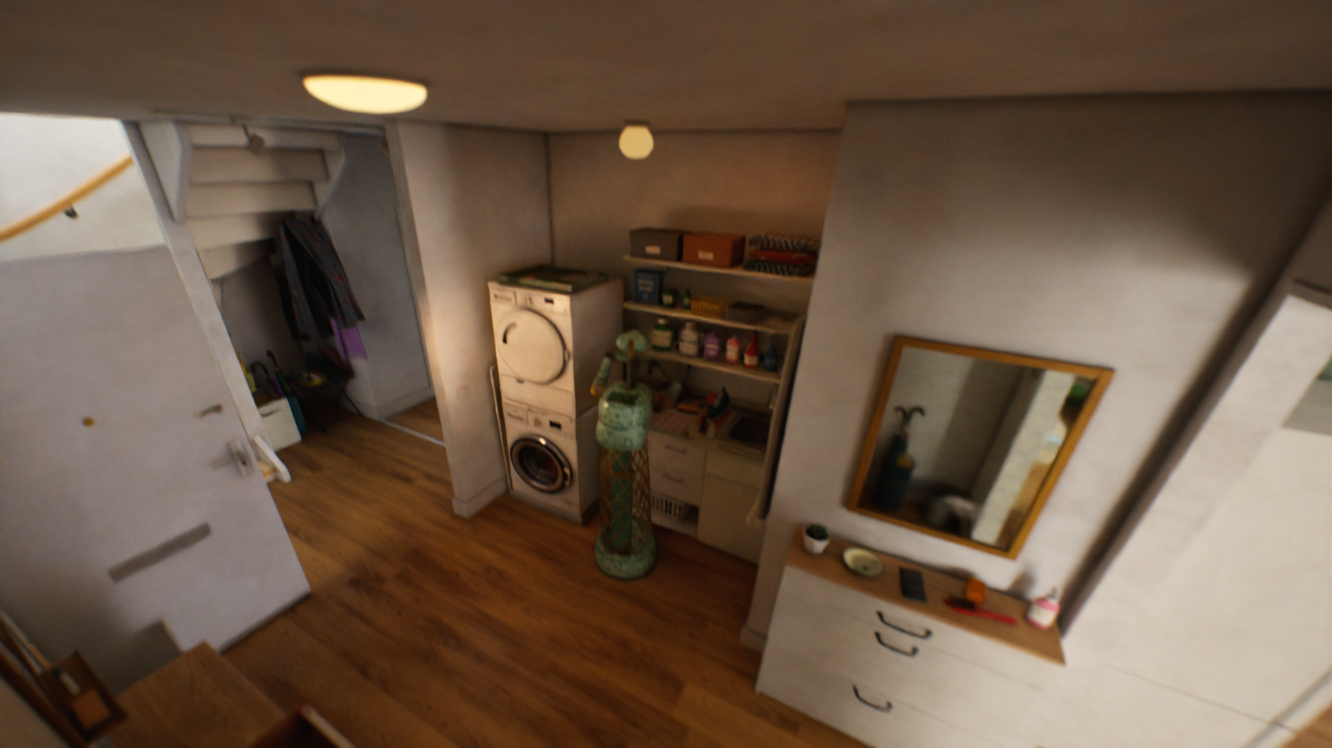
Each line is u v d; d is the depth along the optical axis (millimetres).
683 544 3225
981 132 1304
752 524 2301
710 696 2300
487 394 3295
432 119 2353
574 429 3012
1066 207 1280
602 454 2633
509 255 3155
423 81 1195
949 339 1537
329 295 3944
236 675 1913
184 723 1743
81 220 3347
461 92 1404
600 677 2375
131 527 2000
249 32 760
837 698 2044
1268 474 1379
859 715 2022
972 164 1339
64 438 1766
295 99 1630
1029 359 1434
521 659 2453
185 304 1974
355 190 3939
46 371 1686
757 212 2728
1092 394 1393
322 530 3271
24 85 1360
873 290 1587
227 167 3008
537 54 889
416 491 3681
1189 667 1677
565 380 2889
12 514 1698
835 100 1407
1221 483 1271
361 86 1097
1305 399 1503
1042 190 1290
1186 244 1199
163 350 1950
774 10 610
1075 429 1447
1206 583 1556
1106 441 1441
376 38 790
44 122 3097
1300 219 1093
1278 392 1151
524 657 2463
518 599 2791
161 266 1881
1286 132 1054
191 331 2013
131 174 3506
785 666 2119
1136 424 1390
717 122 2214
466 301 2936
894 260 1524
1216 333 1235
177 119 2576
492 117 2190
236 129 2818
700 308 2805
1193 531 1341
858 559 1890
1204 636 1617
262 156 3152
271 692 2266
